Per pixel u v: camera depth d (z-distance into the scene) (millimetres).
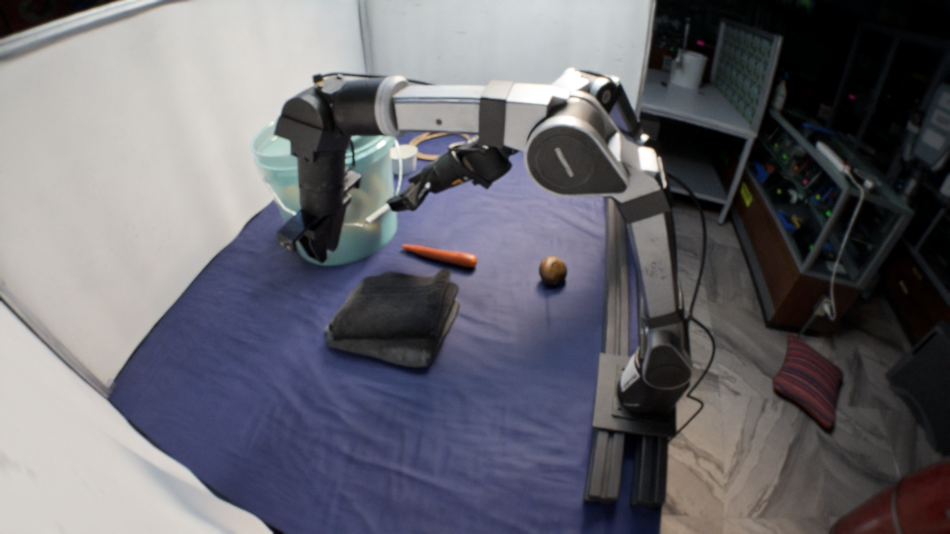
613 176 262
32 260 349
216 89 711
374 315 606
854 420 1166
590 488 412
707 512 1049
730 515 1017
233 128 804
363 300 631
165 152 619
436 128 307
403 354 591
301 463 471
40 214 356
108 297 527
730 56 2271
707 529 998
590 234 855
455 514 427
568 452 489
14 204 305
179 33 544
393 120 315
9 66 241
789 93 3368
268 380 576
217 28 639
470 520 421
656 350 368
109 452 169
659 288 338
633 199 288
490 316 683
